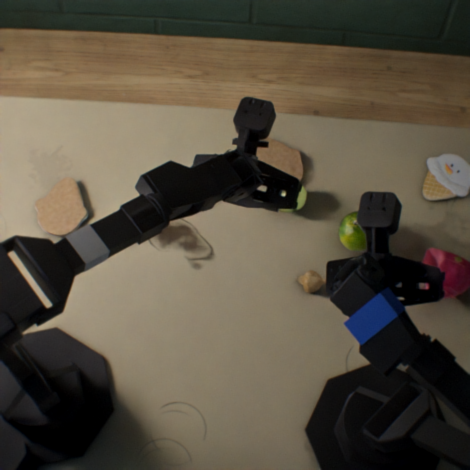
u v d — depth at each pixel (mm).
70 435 1515
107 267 1629
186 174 1270
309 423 1534
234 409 1549
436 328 1608
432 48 2239
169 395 1554
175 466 1513
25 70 2100
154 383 1561
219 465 1516
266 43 2142
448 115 2091
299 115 1743
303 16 2164
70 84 2090
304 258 1645
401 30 2185
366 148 1723
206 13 2177
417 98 2104
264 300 1617
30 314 1129
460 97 2109
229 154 1341
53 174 1687
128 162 1700
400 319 1190
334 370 1577
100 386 1546
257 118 1369
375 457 1444
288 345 1590
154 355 1577
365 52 2142
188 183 1266
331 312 1613
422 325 1609
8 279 1143
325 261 1645
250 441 1531
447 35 2187
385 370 1183
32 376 1362
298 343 1592
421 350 1167
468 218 1681
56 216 1647
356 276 1185
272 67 2120
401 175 1707
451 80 2124
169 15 2191
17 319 1127
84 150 1706
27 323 1143
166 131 1723
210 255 1642
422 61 2139
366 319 1183
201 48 2132
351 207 1682
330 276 1327
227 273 1632
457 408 1157
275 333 1597
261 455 1524
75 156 1701
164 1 2144
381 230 1262
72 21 2230
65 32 2138
